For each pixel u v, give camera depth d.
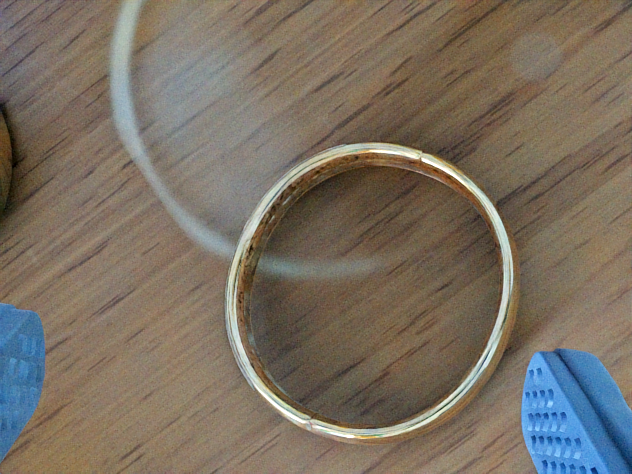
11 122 0.224
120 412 0.211
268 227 0.204
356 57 0.213
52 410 0.213
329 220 0.209
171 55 0.220
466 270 0.204
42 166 0.221
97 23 0.223
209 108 0.217
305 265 0.209
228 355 0.209
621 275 0.199
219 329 0.210
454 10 0.211
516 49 0.208
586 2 0.207
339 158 0.200
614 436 0.124
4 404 0.127
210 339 0.210
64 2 0.225
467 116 0.208
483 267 0.203
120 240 0.216
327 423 0.193
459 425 0.200
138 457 0.209
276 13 0.217
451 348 0.202
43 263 0.218
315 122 0.213
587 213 0.201
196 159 0.216
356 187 0.209
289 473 0.204
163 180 0.216
